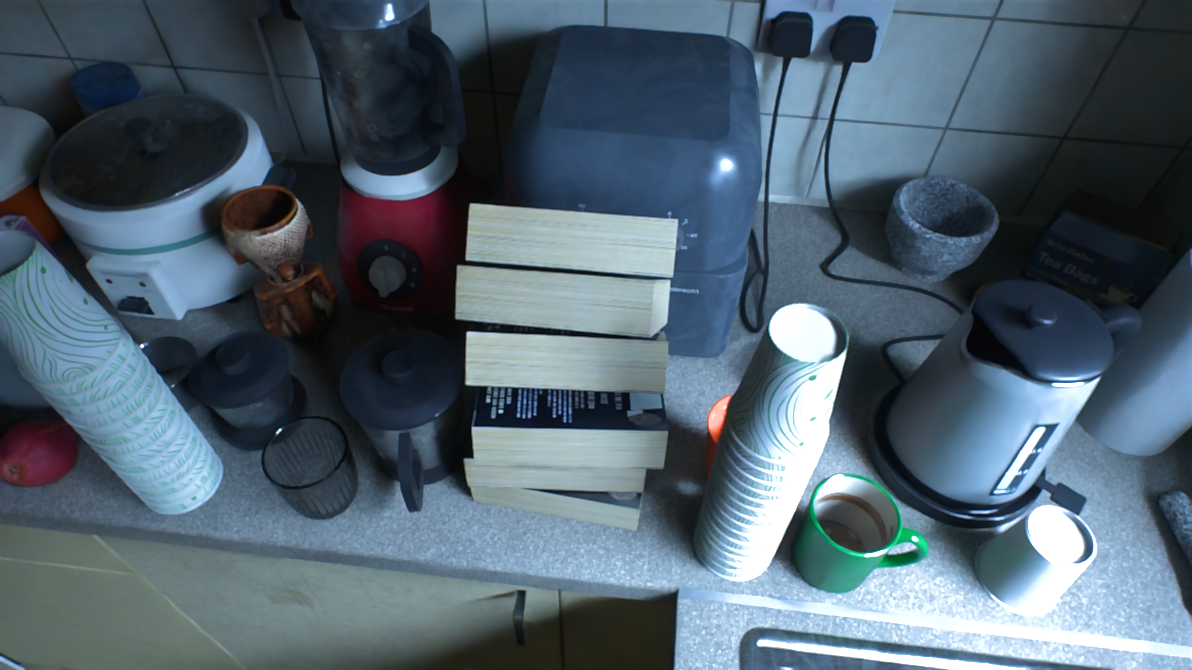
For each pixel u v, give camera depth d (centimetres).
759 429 55.4
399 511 78.4
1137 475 82.5
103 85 97.5
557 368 65.0
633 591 74.9
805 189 109.1
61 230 101.7
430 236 86.1
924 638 71.1
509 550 75.9
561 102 73.6
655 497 79.9
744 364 91.4
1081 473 82.6
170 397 70.8
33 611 112.4
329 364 90.3
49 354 58.2
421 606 91.3
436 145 84.5
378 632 101.2
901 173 105.1
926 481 77.4
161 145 87.1
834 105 95.7
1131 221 94.8
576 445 67.4
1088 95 93.3
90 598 104.1
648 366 65.0
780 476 58.6
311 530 76.9
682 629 71.2
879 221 108.2
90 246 84.9
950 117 97.7
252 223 82.3
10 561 95.8
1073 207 98.2
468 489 80.1
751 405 55.0
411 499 70.6
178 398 83.5
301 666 119.3
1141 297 93.3
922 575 74.9
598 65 77.9
